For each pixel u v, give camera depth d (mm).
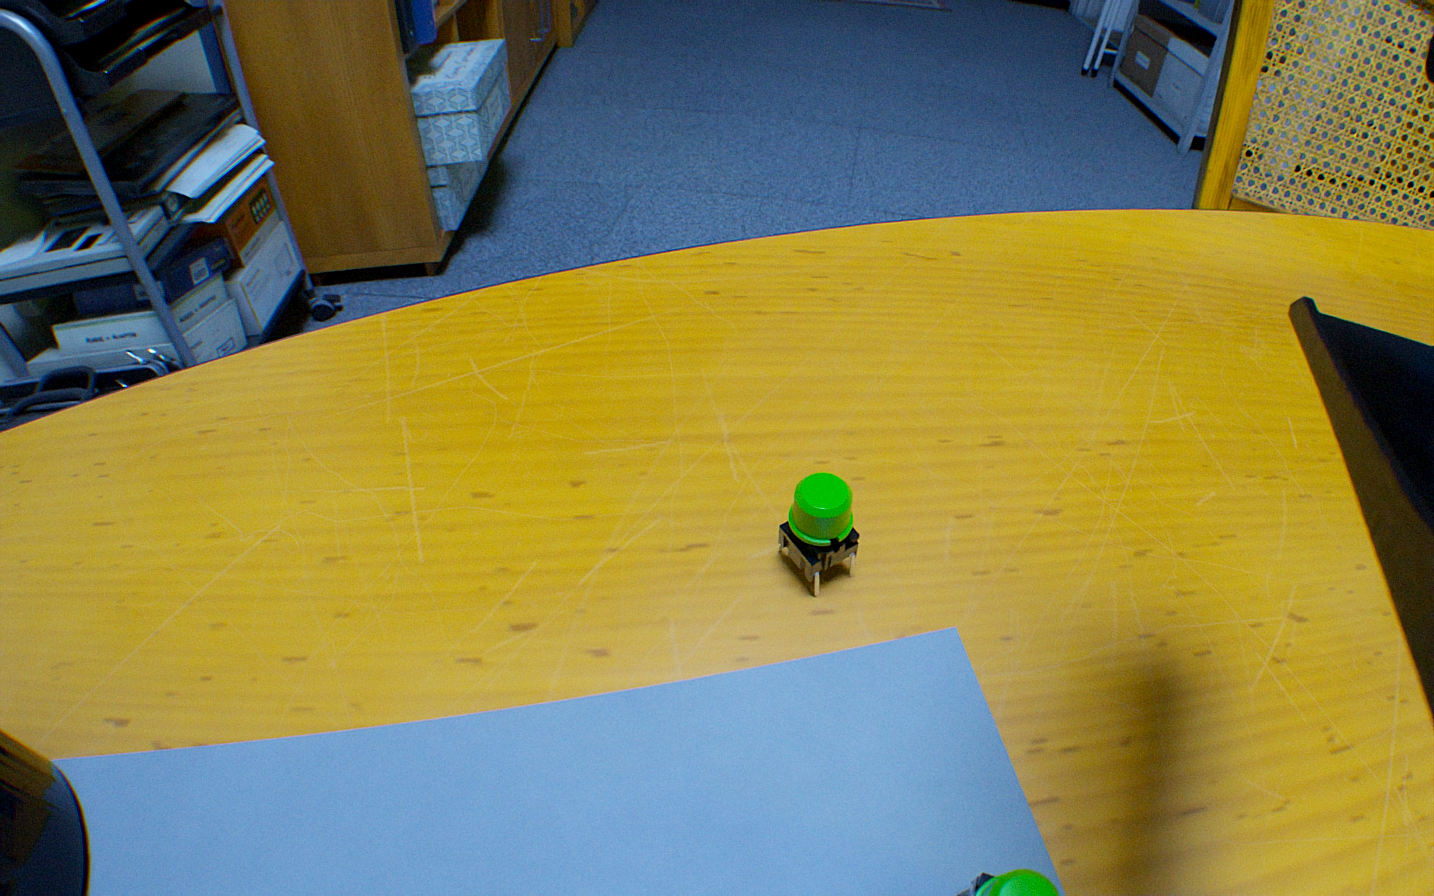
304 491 127
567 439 146
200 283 856
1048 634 133
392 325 162
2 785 62
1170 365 193
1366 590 150
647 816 101
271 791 90
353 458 135
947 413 167
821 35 2620
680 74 2180
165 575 108
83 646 95
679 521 137
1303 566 152
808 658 123
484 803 98
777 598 130
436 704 106
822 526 120
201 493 122
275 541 119
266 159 935
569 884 93
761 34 2552
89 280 688
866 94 2224
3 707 83
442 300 170
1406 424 68
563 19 2220
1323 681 133
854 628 128
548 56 2222
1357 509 168
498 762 102
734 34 2523
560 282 181
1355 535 161
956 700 121
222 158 838
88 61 533
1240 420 183
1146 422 176
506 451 142
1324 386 71
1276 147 2297
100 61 535
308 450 134
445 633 114
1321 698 130
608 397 156
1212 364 197
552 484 138
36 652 91
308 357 151
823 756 112
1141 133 2388
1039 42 3005
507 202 1553
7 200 693
